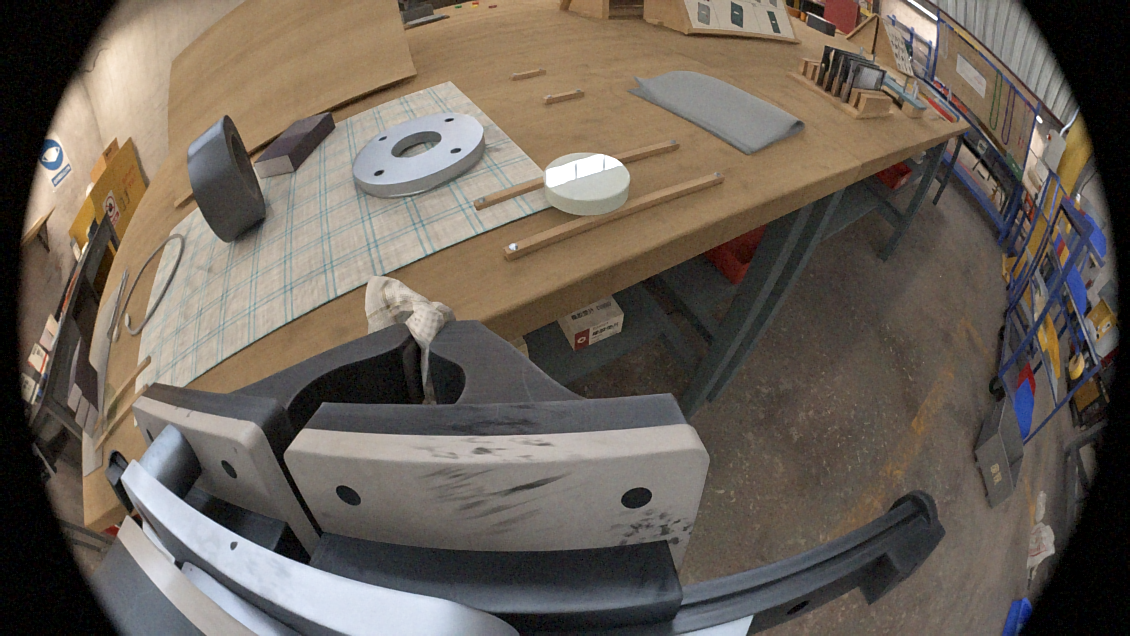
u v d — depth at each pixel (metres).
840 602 0.646
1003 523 0.461
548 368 0.870
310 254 0.273
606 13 0.706
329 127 0.401
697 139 0.363
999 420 0.659
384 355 0.083
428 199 0.304
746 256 1.062
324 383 0.071
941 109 0.783
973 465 0.763
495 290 0.249
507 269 0.259
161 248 0.315
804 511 0.837
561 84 0.447
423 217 0.290
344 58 0.427
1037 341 0.510
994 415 0.738
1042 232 0.727
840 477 0.878
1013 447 0.589
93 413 0.127
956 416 0.913
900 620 0.504
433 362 0.085
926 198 1.780
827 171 0.346
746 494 0.886
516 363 0.076
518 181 0.313
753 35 0.687
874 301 1.248
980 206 1.954
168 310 0.244
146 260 0.296
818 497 0.854
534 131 0.369
